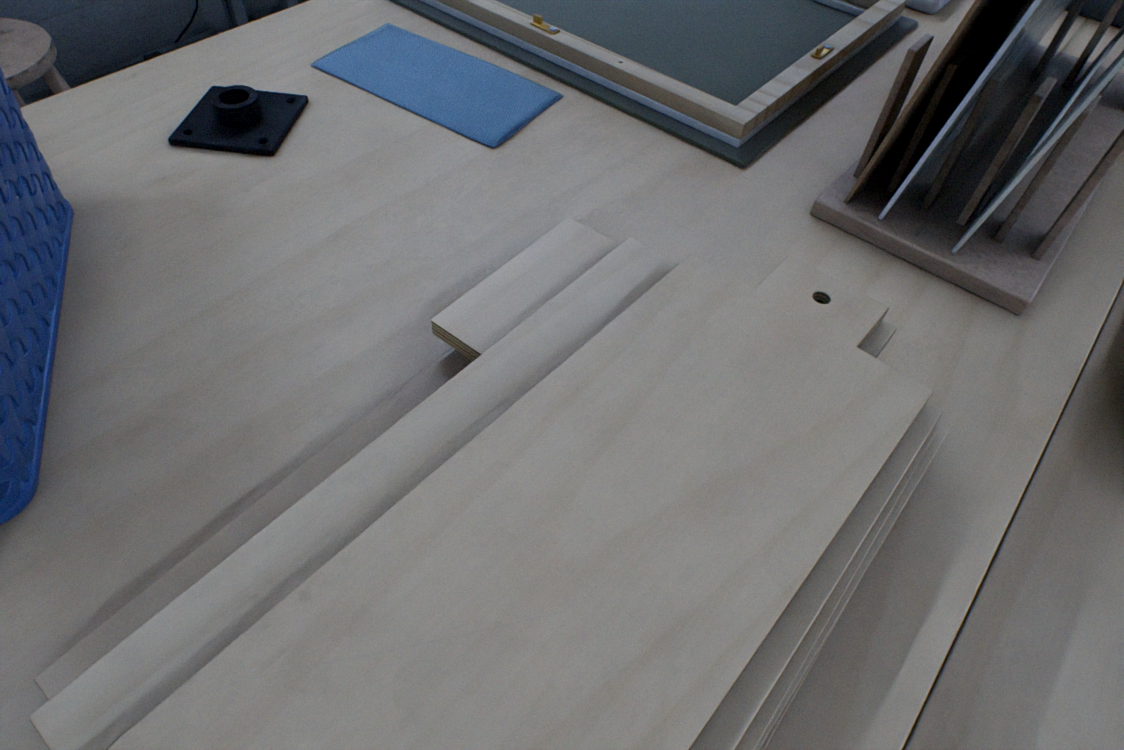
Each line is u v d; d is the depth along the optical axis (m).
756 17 0.708
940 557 0.347
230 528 0.326
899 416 0.325
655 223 0.500
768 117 0.575
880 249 0.494
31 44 1.397
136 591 0.317
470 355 0.377
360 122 0.563
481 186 0.518
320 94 0.586
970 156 0.549
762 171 0.547
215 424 0.376
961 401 0.410
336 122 0.561
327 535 0.287
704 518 0.287
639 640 0.255
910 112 0.452
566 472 0.298
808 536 0.284
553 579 0.268
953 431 0.396
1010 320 0.455
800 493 0.297
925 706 0.380
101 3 2.157
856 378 0.338
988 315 0.457
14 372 0.350
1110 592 0.426
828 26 0.703
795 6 0.728
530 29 0.623
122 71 0.594
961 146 0.463
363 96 0.587
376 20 0.673
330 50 0.633
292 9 0.680
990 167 0.459
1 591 0.314
